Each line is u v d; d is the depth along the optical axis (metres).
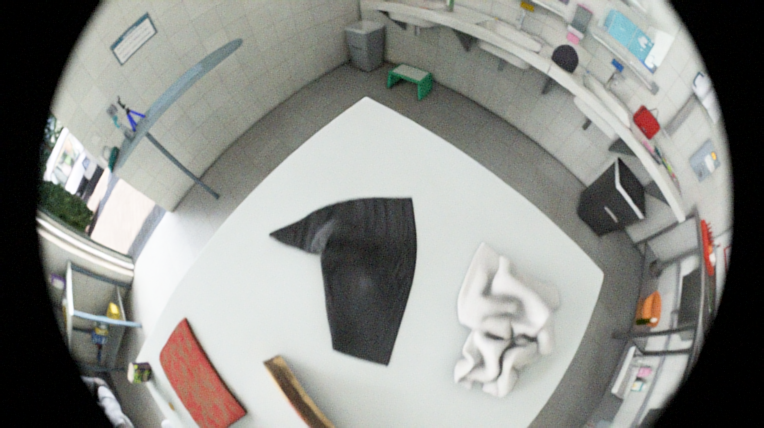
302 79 1.841
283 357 0.282
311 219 0.388
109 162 0.459
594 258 1.112
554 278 0.326
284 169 0.443
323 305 0.326
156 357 0.222
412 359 0.286
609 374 0.638
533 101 1.327
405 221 0.386
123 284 0.880
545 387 0.228
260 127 1.701
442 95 1.807
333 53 1.890
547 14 0.713
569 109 1.112
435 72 1.820
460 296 0.320
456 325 0.307
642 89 0.485
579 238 1.193
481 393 0.247
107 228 1.254
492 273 0.337
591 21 0.506
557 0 0.577
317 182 0.426
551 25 0.756
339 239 0.330
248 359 0.273
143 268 1.095
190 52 0.790
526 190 1.375
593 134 1.056
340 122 0.497
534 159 1.498
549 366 0.248
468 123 1.648
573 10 0.549
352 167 0.439
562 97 1.096
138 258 1.131
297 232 0.376
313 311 0.322
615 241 1.145
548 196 1.351
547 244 0.357
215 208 1.359
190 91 0.990
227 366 0.259
